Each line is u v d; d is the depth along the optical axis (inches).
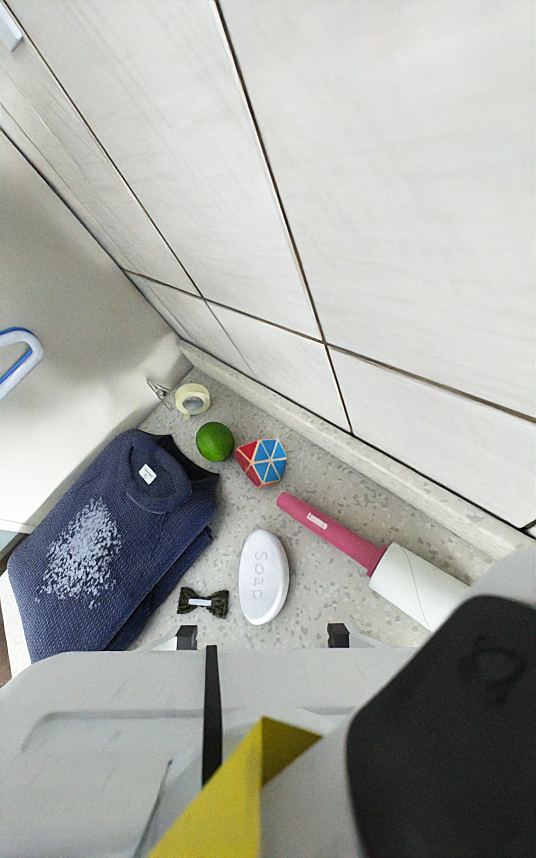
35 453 18.21
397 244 4.22
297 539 13.33
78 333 16.55
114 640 13.30
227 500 15.77
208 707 3.03
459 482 8.96
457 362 5.23
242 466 15.40
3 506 18.53
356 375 8.05
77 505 17.72
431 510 10.64
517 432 5.56
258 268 7.15
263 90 3.78
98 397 19.02
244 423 17.73
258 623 11.30
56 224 13.80
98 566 14.74
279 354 10.66
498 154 2.80
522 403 4.98
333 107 3.40
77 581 14.82
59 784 2.76
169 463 16.58
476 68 2.48
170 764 3.03
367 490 13.05
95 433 20.09
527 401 4.87
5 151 11.81
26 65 6.95
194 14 3.61
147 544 14.33
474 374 5.19
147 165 6.86
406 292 4.77
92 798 2.65
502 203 3.06
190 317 14.85
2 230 12.80
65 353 16.61
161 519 14.58
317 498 13.81
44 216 13.42
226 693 4.02
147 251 11.46
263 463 14.12
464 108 2.71
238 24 3.39
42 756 3.07
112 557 14.62
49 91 7.16
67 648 13.13
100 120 6.71
